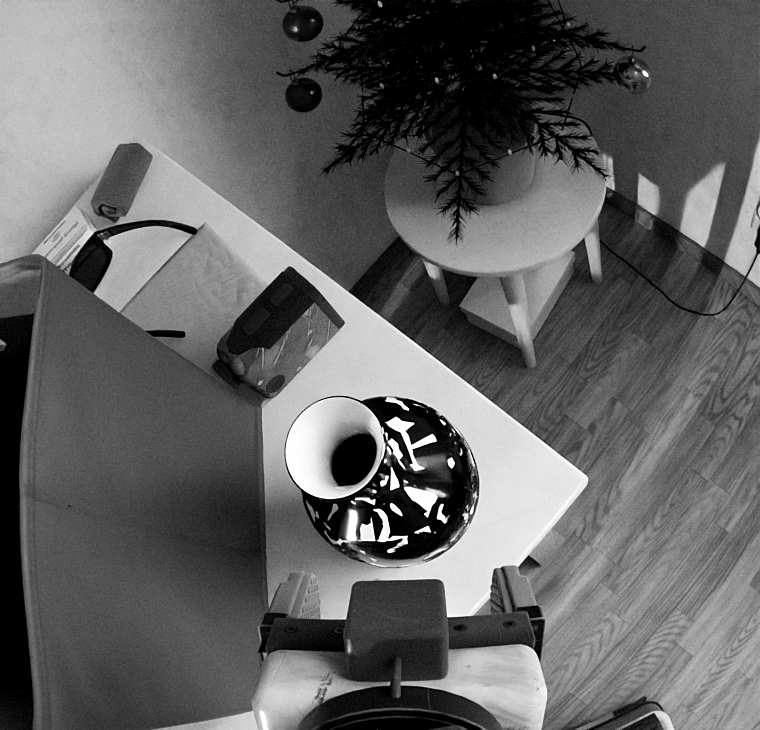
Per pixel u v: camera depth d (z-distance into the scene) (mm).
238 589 452
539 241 904
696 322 1202
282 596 251
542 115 985
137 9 657
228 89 859
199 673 364
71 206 778
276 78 910
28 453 270
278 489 528
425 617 183
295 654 196
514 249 910
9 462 537
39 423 285
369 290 1443
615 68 641
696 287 1227
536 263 894
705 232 1155
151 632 331
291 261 608
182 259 653
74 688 246
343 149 669
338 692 175
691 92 853
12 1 526
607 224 1339
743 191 948
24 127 643
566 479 463
